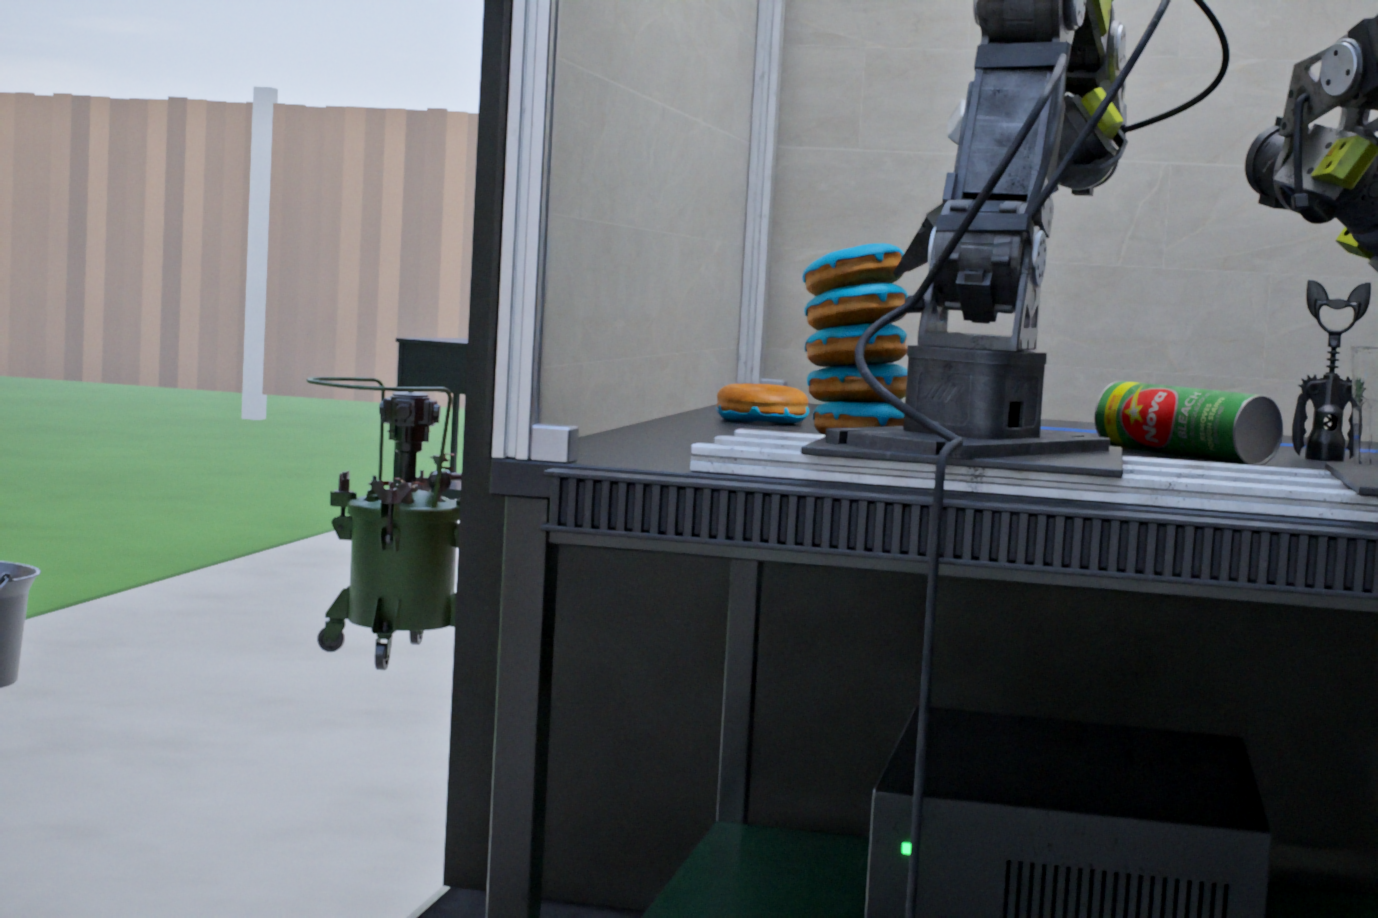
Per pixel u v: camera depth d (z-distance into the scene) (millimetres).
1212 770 1864
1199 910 1668
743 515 1426
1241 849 1657
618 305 1843
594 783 2842
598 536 1491
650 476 1454
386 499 4400
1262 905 1657
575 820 2852
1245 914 1661
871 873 1724
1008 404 1483
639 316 1927
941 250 1497
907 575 2729
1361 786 2627
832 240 2443
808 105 2437
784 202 2452
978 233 1488
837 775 2770
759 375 2445
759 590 2466
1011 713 2714
